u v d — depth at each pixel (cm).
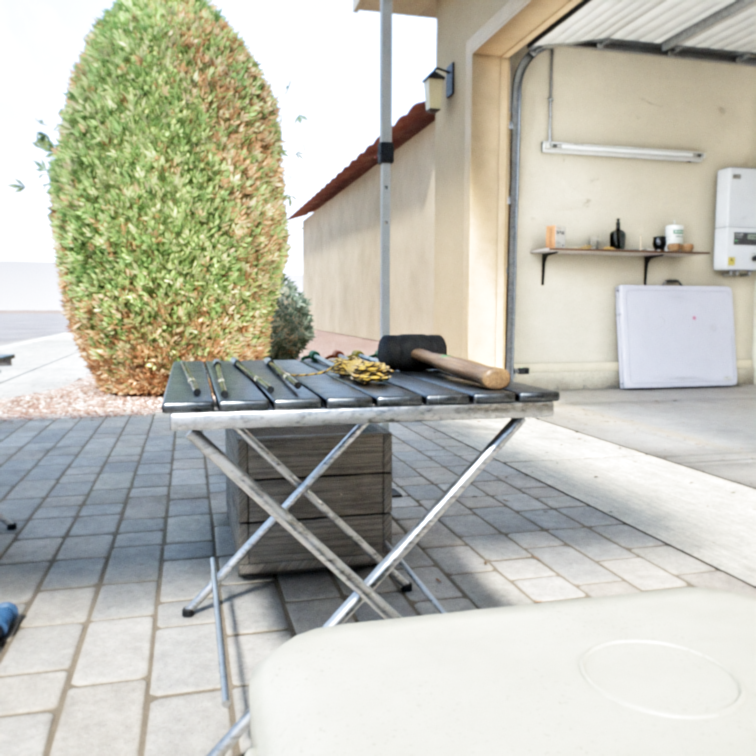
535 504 209.9
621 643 42.7
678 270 529.1
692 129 522.2
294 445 148.6
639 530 186.6
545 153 495.1
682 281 530.8
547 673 39.2
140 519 193.7
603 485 232.6
